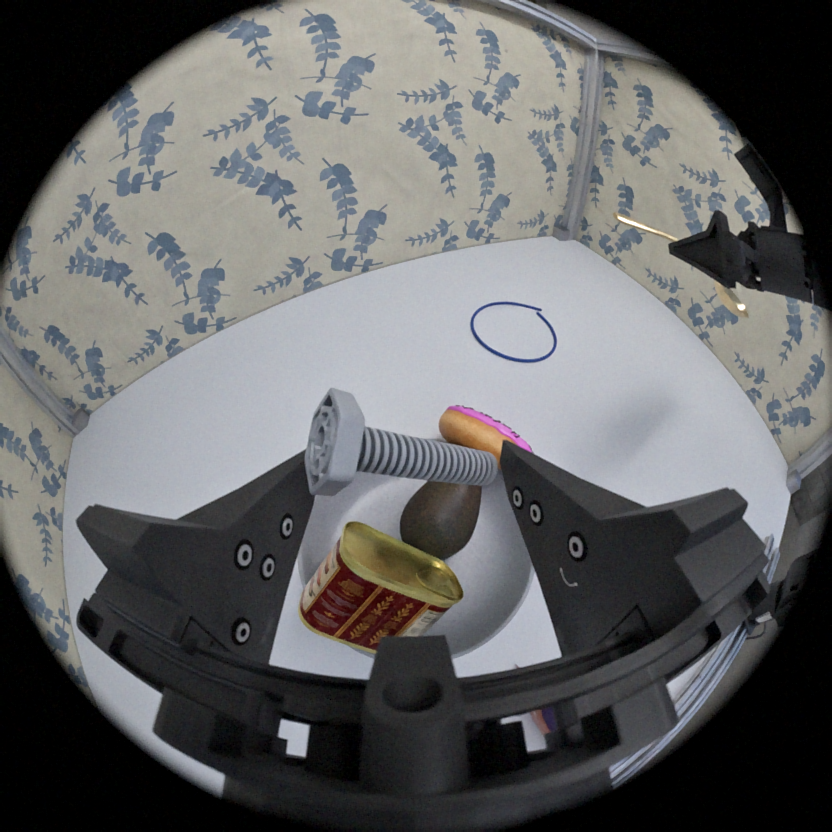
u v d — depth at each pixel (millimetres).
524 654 211
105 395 416
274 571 71
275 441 363
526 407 378
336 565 173
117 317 342
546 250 652
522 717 165
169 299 396
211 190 304
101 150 113
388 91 288
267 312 526
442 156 433
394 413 381
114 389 426
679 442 329
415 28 175
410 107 326
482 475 108
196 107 172
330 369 428
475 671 206
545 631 222
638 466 317
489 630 200
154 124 150
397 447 89
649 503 286
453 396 392
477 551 269
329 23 133
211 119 205
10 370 159
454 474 103
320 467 77
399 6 123
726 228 93
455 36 199
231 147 265
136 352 416
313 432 90
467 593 245
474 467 106
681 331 482
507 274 569
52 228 129
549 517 73
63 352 283
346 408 76
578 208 615
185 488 322
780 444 276
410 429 367
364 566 164
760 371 315
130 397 426
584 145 453
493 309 497
